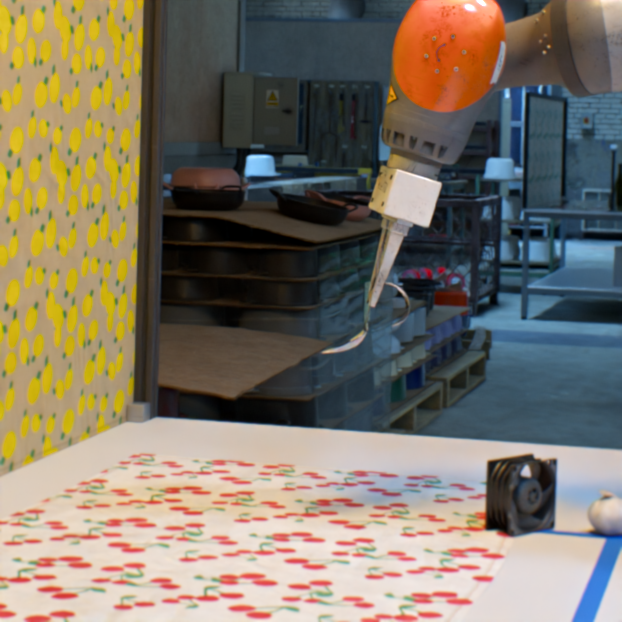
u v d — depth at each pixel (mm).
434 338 8536
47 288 2399
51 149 2399
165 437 2579
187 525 2016
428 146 2060
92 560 1846
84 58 2503
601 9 2024
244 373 4475
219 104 9718
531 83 2157
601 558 1915
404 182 2050
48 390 2412
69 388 2484
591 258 18180
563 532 2034
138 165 2725
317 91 18413
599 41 2020
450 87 2045
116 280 2648
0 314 2256
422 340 7796
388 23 18409
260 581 1779
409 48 2058
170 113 8961
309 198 6367
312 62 18621
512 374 9400
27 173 2325
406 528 2031
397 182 2049
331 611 1676
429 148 2060
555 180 13613
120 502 2129
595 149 21537
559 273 13242
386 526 2039
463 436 7467
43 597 1699
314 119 18423
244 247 5854
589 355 10285
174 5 8973
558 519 2103
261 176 13799
